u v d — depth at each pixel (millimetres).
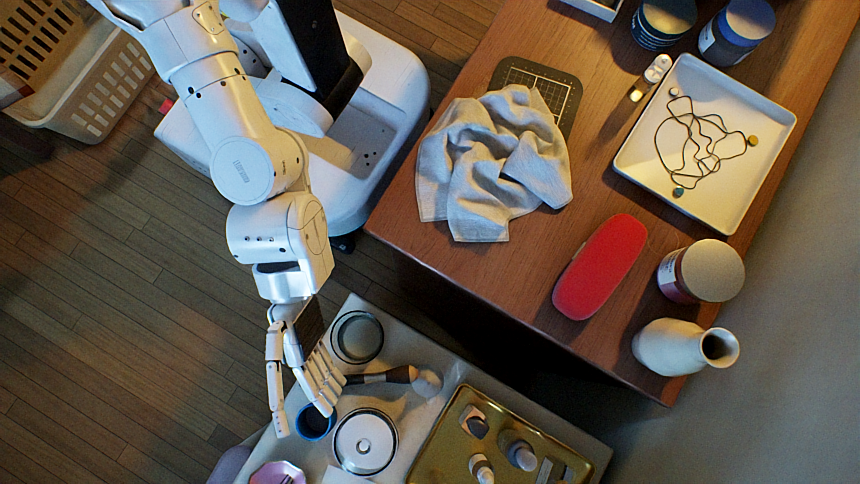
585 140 762
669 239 736
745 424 565
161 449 1488
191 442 1492
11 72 1319
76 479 1470
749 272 728
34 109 1670
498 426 778
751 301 684
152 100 1684
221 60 565
